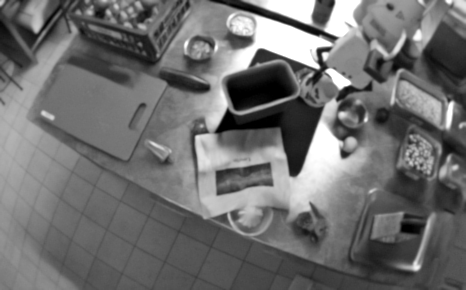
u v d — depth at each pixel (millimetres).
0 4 1368
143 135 994
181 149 977
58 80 1059
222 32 1122
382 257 845
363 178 937
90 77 1057
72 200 1773
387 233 757
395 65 1089
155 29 960
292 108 1013
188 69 1071
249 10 1375
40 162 1855
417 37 1055
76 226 1718
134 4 1098
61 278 1590
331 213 904
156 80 1045
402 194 914
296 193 927
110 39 1113
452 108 910
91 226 1721
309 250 869
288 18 1160
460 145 890
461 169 804
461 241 1021
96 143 973
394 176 935
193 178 947
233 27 1081
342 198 918
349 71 583
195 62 1080
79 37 1140
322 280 1606
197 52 1066
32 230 1692
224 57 1085
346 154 964
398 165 910
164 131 998
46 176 1823
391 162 952
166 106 1026
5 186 1789
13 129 1942
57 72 1087
